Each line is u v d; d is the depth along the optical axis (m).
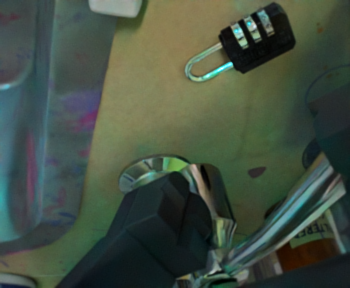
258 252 0.128
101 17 0.154
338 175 0.093
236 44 0.165
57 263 0.333
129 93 0.192
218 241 0.162
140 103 0.199
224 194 0.175
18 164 0.316
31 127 0.325
